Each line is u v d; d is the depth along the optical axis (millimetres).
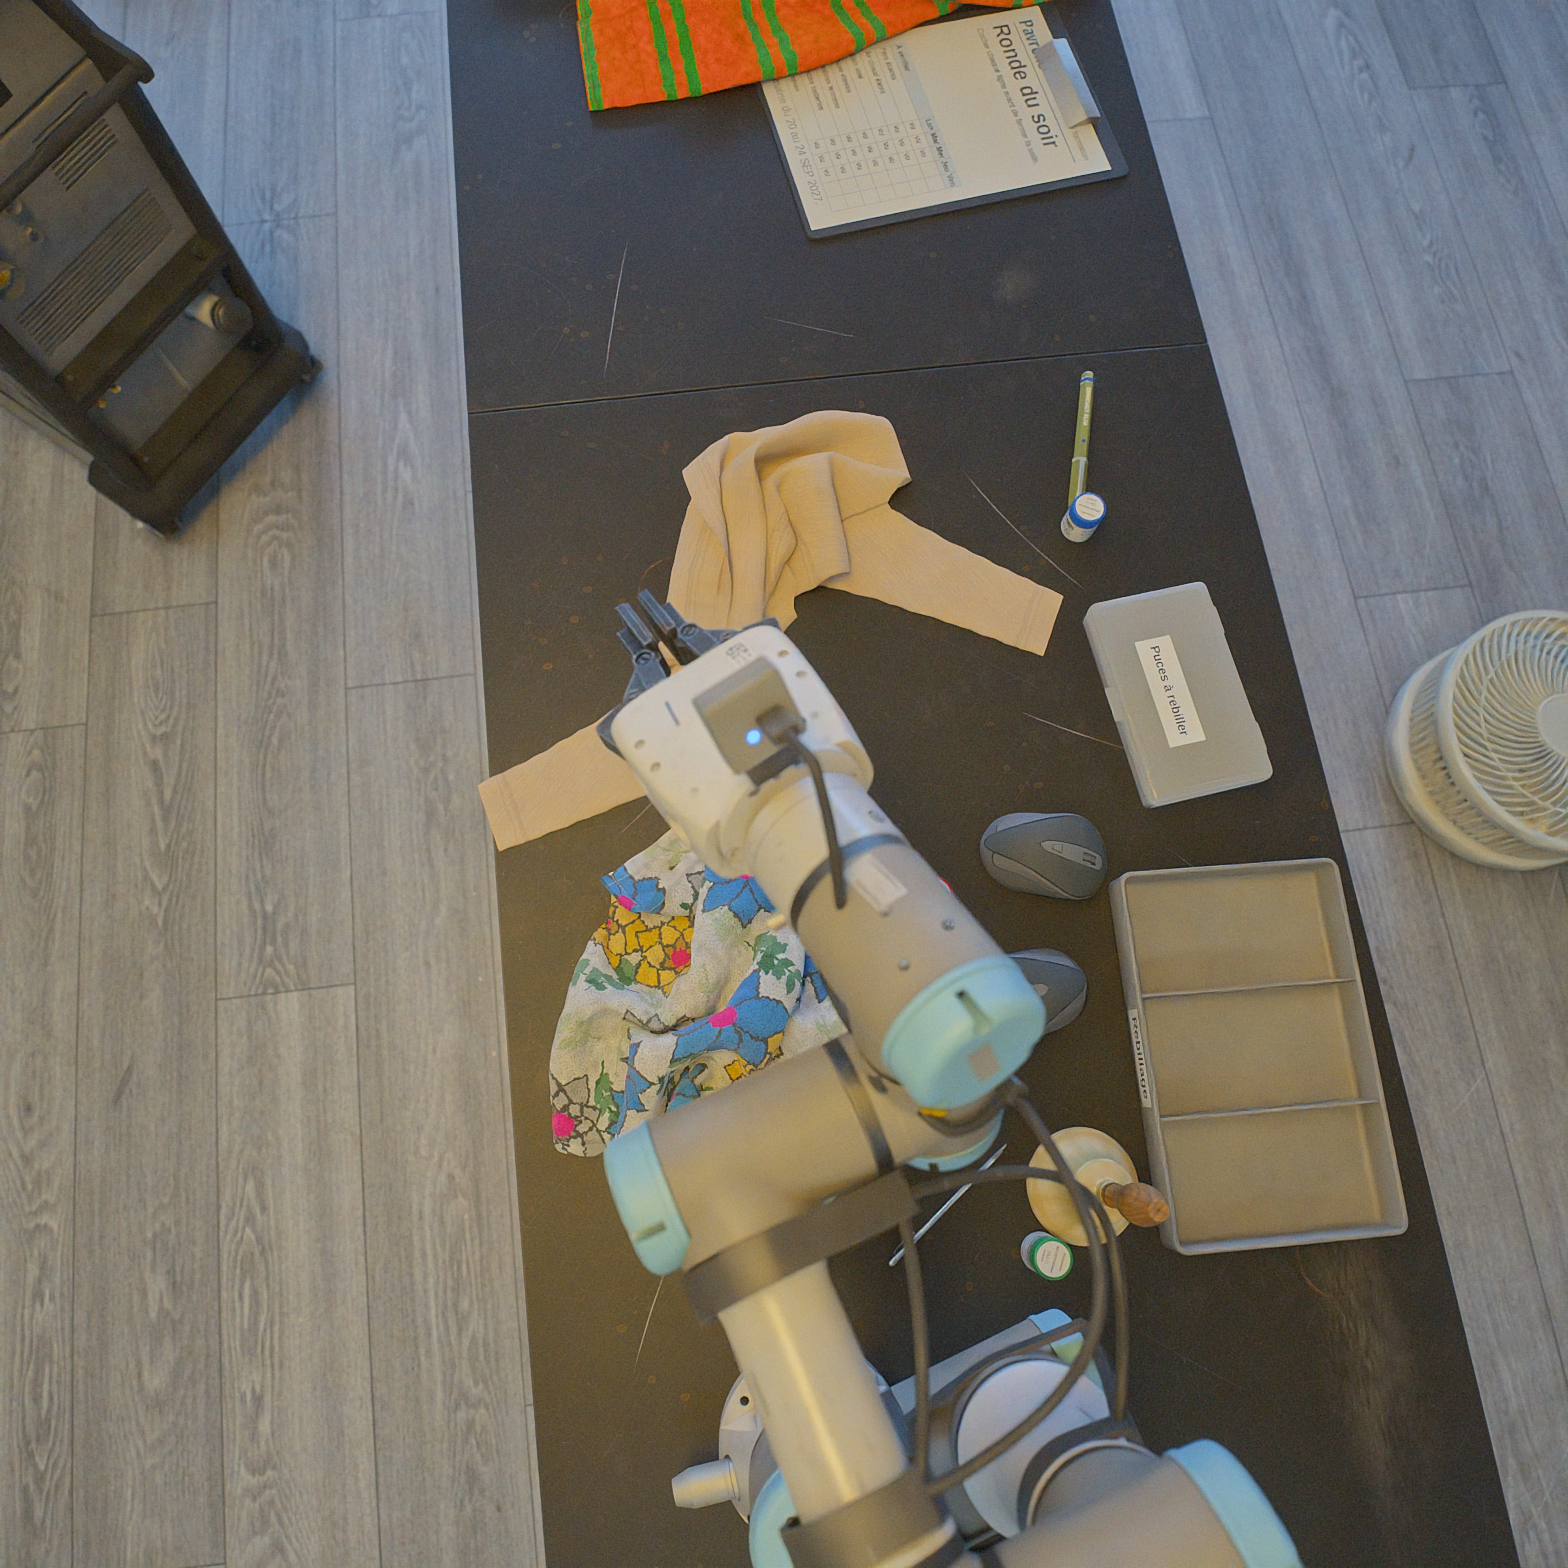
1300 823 937
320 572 1780
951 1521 451
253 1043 1585
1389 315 1947
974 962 440
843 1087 506
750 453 969
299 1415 1459
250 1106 1562
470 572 1784
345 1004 1602
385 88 2041
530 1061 875
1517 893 1676
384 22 2083
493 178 1097
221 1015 1595
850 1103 503
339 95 2035
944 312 1065
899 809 934
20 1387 1460
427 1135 1557
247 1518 1425
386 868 1656
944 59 1143
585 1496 795
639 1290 832
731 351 1049
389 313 1910
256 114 2021
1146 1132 861
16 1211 1518
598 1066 865
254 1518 1425
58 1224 1515
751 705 471
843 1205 495
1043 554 999
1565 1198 1559
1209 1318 834
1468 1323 1514
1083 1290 838
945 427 1031
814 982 888
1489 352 1931
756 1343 473
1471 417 1895
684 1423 809
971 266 1079
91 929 1624
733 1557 786
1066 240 1090
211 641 1746
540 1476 798
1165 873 889
